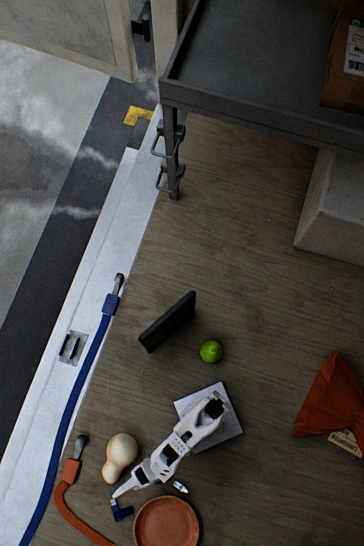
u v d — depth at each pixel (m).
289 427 1.111
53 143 1.988
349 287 1.210
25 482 1.071
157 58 1.179
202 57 0.882
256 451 1.096
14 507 1.055
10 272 1.824
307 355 1.160
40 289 1.804
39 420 1.112
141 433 1.106
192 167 1.308
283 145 1.329
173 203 1.277
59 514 1.054
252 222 1.262
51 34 1.301
